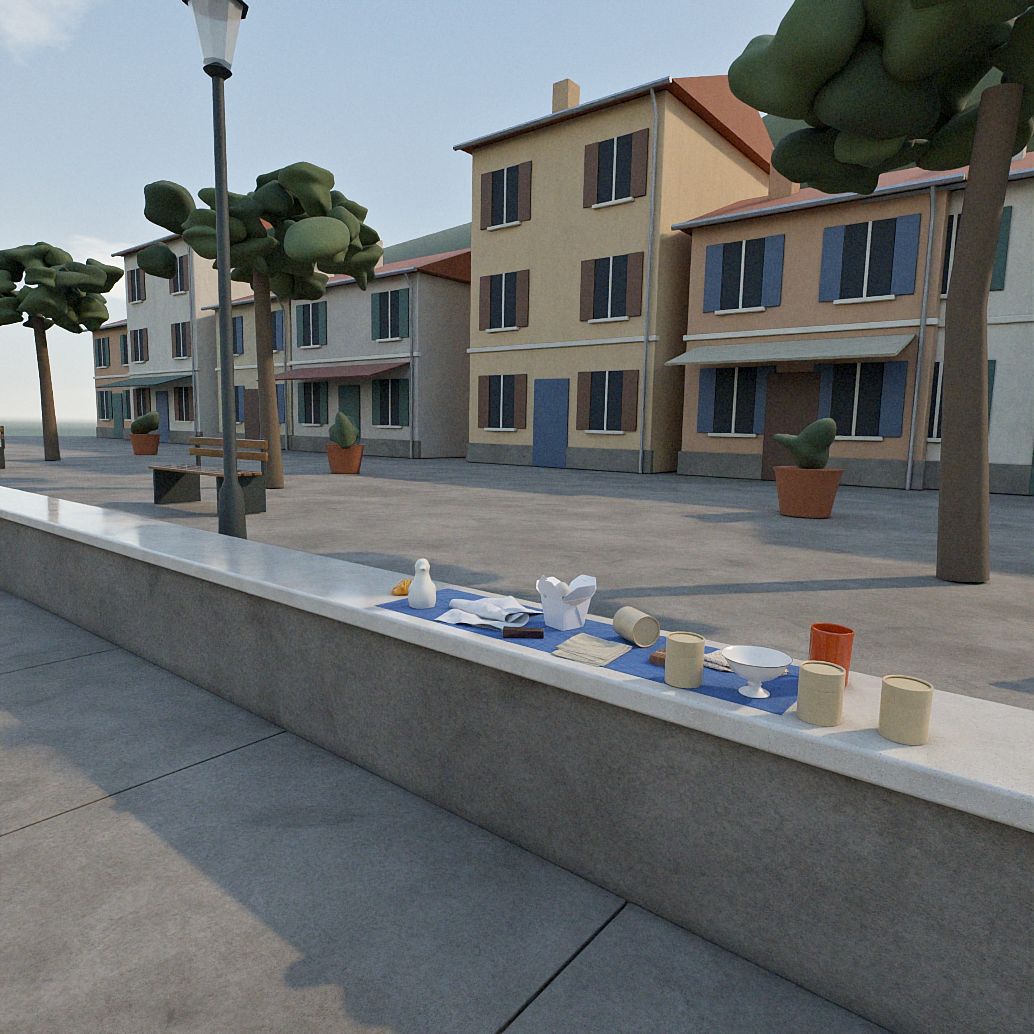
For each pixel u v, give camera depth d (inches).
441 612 79.91
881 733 49.72
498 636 71.26
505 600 82.01
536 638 70.85
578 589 72.05
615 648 67.03
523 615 76.86
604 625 76.00
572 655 65.27
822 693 50.87
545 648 67.71
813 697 51.21
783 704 55.03
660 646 69.07
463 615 76.52
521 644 68.80
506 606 80.95
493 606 77.86
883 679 49.86
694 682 57.97
